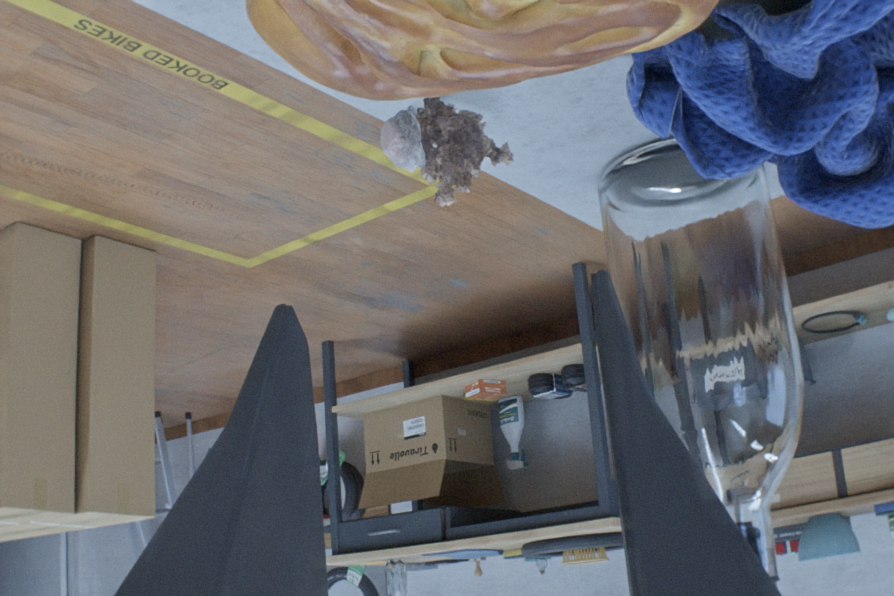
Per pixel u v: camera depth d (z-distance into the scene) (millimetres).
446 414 3639
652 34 289
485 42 288
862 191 397
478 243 3038
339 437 4490
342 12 274
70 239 2743
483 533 3266
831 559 3035
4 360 2501
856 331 3109
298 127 2268
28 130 2161
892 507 2601
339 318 3647
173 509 158
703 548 135
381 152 2418
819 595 3031
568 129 447
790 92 376
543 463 3801
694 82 358
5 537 3062
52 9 1746
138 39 1873
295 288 3305
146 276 2853
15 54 1870
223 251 2948
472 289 3443
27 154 2268
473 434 3737
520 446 3883
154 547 153
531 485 3813
